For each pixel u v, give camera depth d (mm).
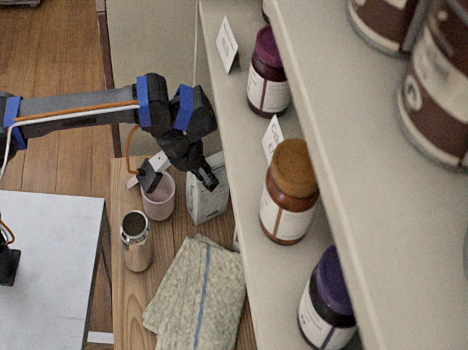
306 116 341
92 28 2874
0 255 962
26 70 2615
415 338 249
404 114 330
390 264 273
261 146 717
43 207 1131
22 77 2581
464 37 263
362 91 353
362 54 378
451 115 293
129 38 1019
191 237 1108
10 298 994
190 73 1123
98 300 1938
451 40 272
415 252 279
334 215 300
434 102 299
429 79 297
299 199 567
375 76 364
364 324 264
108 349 1831
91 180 2260
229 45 788
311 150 336
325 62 366
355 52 378
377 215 291
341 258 293
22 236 1081
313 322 518
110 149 2376
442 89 289
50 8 2942
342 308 476
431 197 304
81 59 2711
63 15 2916
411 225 290
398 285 266
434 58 289
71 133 2403
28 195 1144
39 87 2554
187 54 1083
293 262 615
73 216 1128
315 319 511
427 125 310
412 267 273
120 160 1205
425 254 279
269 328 562
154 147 1271
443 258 279
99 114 764
